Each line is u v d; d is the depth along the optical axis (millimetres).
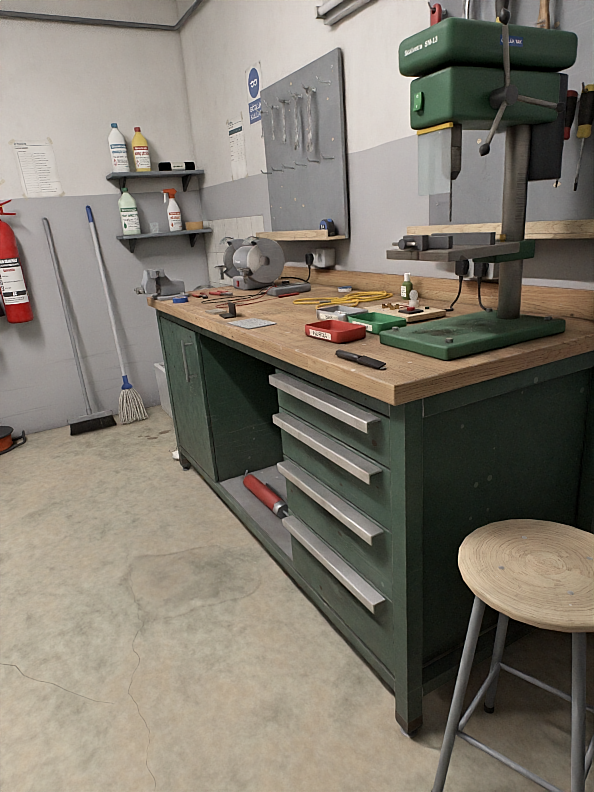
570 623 807
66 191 3152
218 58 2839
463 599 1283
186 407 2378
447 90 966
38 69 2942
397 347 1178
